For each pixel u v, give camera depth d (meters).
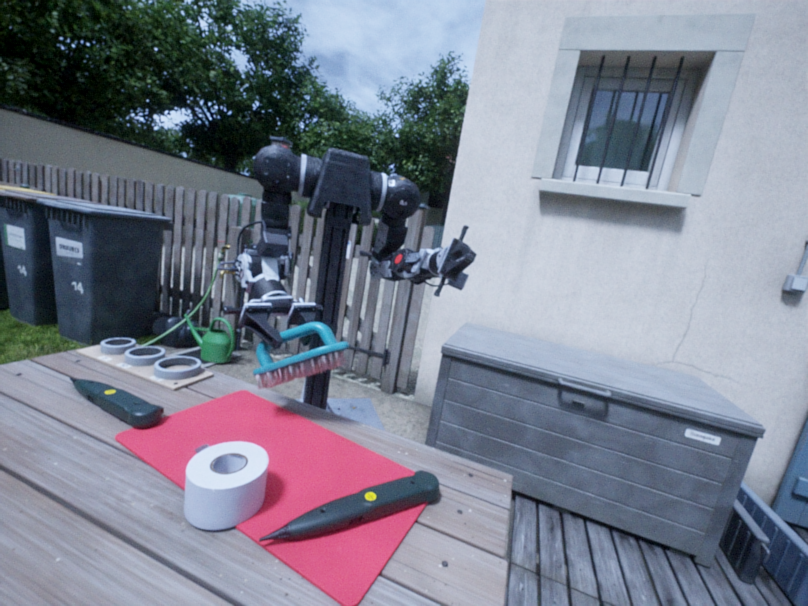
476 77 2.012
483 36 1.976
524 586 1.171
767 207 1.672
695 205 1.759
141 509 0.390
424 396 2.343
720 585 1.309
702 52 1.687
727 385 1.804
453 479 0.530
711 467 1.334
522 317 2.085
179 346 2.568
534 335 2.076
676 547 1.404
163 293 3.013
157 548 0.351
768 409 1.762
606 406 1.425
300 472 0.483
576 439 1.483
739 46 1.632
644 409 1.383
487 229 2.090
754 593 1.298
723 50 1.651
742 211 1.704
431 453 0.585
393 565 0.376
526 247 2.033
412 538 0.414
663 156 1.908
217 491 0.367
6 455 0.432
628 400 1.383
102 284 2.269
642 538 1.475
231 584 0.329
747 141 1.667
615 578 1.261
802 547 1.290
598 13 1.794
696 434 1.336
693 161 1.736
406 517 0.437
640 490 1.421
